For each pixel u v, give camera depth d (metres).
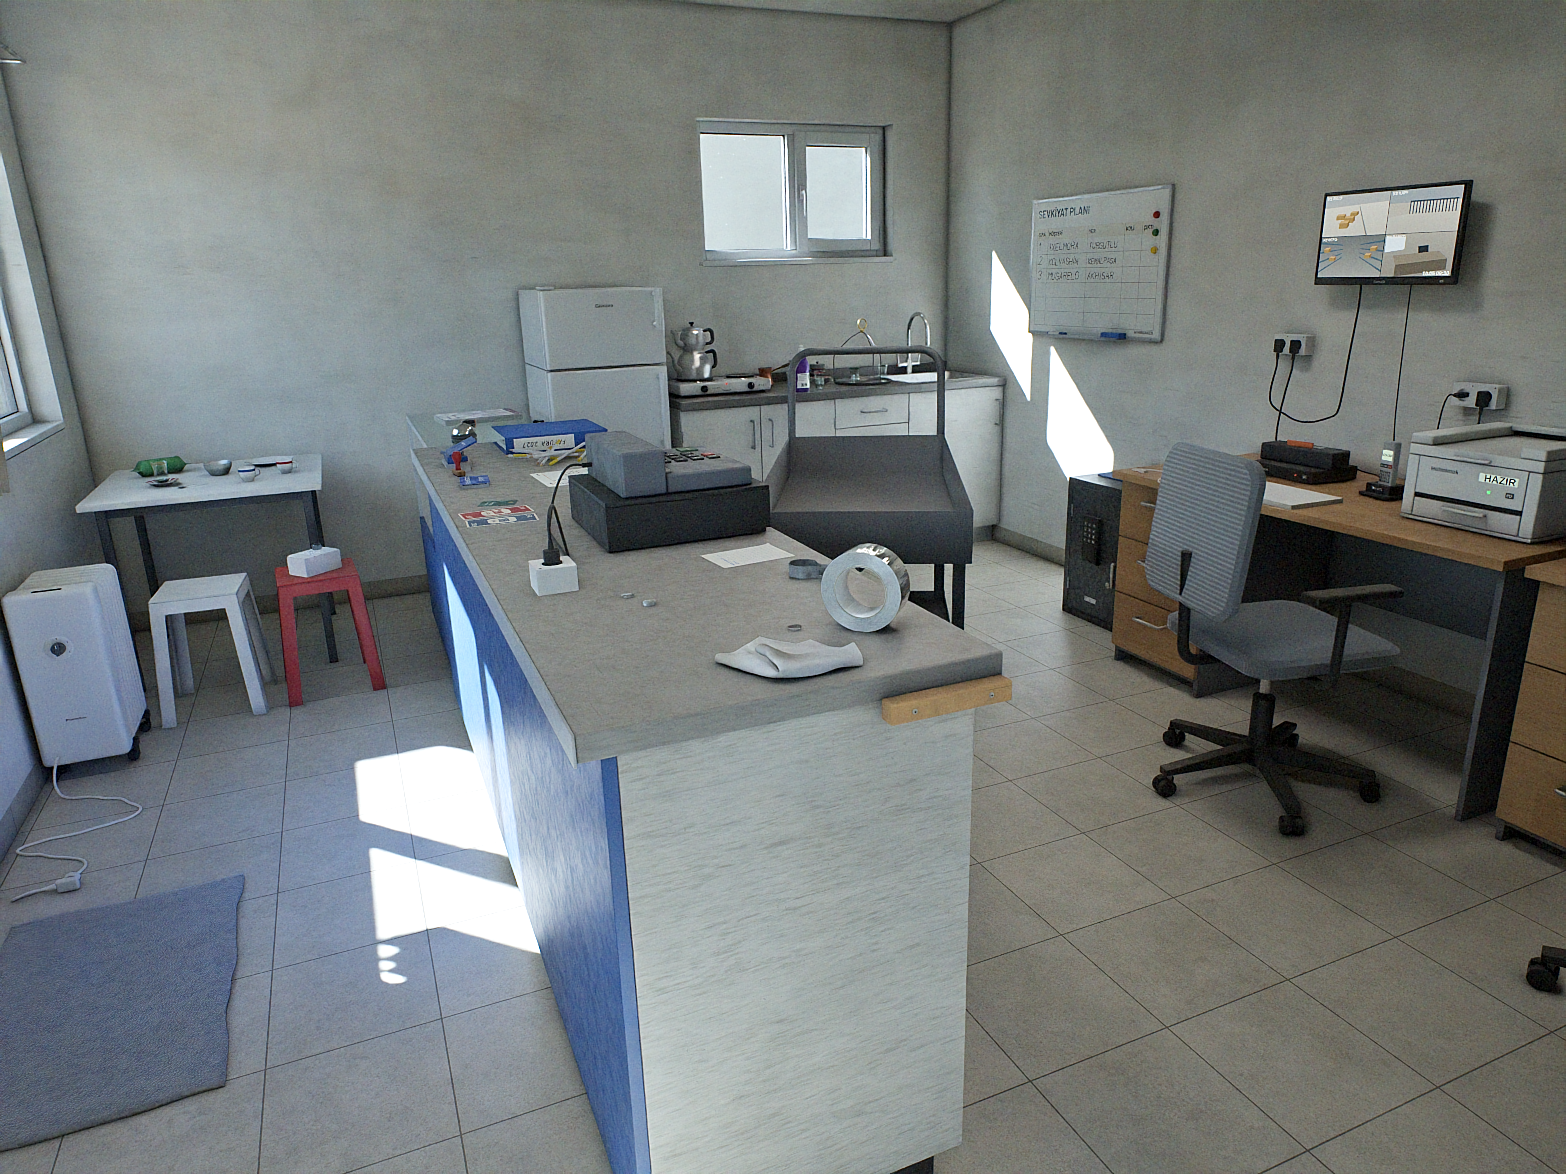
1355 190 3.362
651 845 1.281
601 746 1.208
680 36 4.873
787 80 5.130
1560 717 2.451
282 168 4.362
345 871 2.661
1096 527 4.191
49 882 2.649
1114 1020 2.059
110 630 3.191
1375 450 3.520
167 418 4.426
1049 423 5.119
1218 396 4.114
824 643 1.465
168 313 4.330
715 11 4.908
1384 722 3.341
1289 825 2.681
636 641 1.495
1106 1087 1.892
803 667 1.335
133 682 3.398
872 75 5.300
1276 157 3.715
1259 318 3.880
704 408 4.765
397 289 4.659
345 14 4.313
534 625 1.577
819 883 1.404
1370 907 2.394
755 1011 1.416
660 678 1.355
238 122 4.259
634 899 1.292
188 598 3.508
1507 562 2.498
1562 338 2.937
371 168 4.495
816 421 5.035
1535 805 2.534
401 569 4.980
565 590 1.739
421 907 2.498
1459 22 3.073
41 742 3.100
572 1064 1.985
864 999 1.491
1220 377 4.091
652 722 1.228
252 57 4.221
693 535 2.033
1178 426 4.333
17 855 2.781
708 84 4.981
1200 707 3.493
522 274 4.859
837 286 5.520
